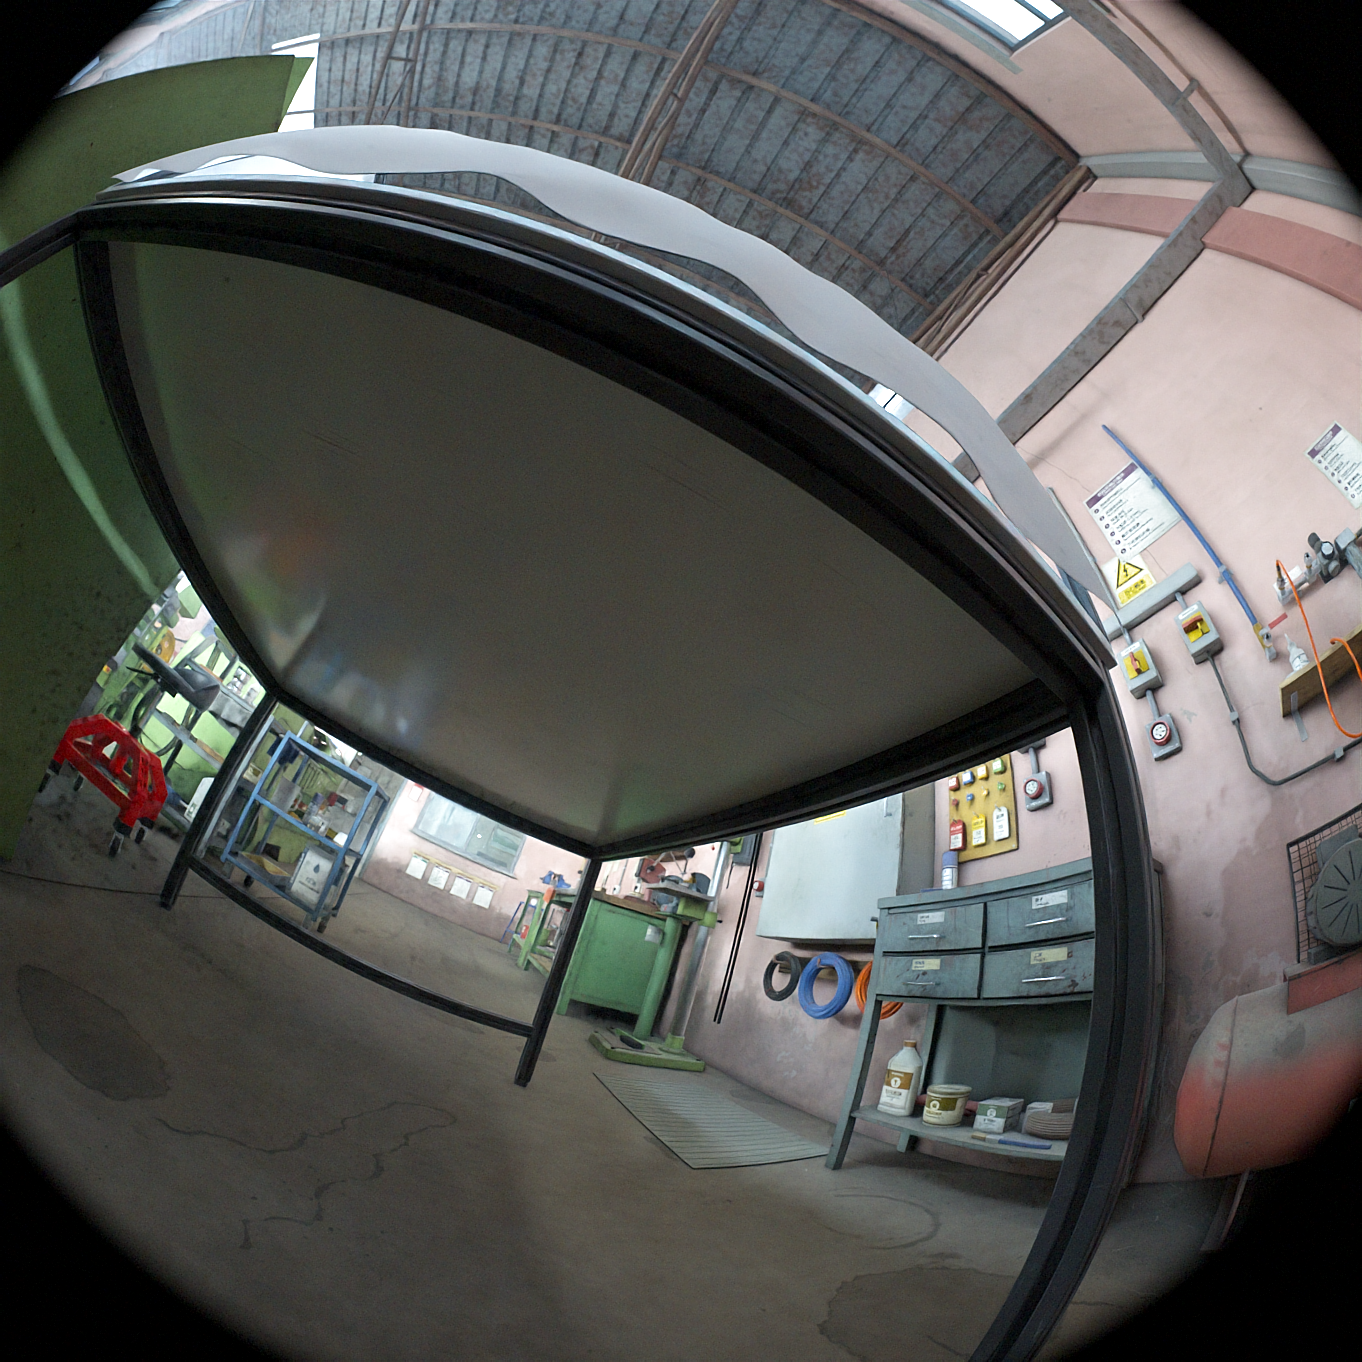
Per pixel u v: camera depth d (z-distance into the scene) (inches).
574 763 31.65
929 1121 22.58
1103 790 9.59
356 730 47.42
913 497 8.76
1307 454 13.54
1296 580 16.62
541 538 15.07
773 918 68.77
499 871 213.05
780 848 78.30
